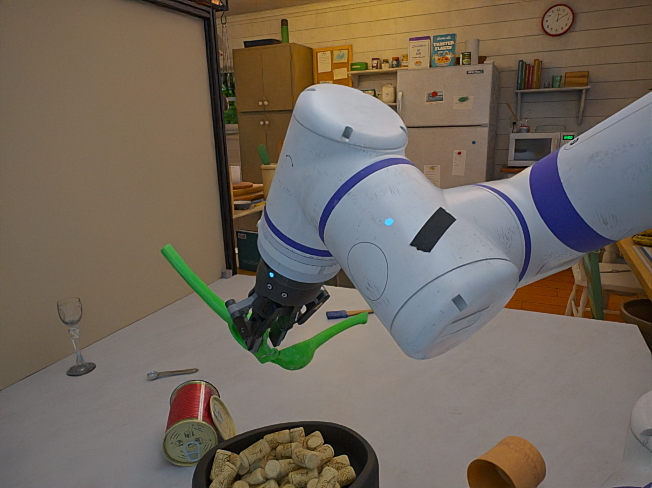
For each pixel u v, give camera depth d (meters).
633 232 0.326
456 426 0.810
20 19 0.943
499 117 4.193
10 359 0.979
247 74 4.690
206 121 1.505
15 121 0.950
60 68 1.030
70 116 1.062
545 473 0.648
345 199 0.333
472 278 0.278
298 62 4.533
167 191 1.367
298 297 0.475
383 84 4.564
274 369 1.017
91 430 0.827
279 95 4.596
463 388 0.924
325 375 0.987
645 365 0.991
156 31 1.279
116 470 0.727
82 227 1.113
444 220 0.306
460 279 0.279
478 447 0.756
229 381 0.974
